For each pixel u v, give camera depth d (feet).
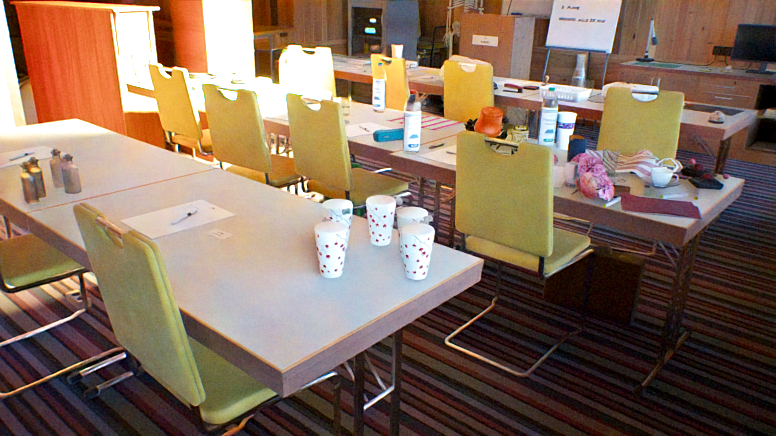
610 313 9.609
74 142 9.593
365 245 6.145
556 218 13.792
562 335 9.240
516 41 20.160
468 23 20.910
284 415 7.433
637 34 20.950
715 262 11.785
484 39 20.662
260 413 7.458
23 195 7.300
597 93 14.810
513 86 14.652
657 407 7.726
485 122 9.683
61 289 10.260
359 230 6.506
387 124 11.240
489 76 13.918
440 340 9.040
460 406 7.655
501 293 10.435
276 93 13.949
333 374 5.951
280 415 7.431
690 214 7.122
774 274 11.353
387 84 15.340
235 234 6.338
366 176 11.279
